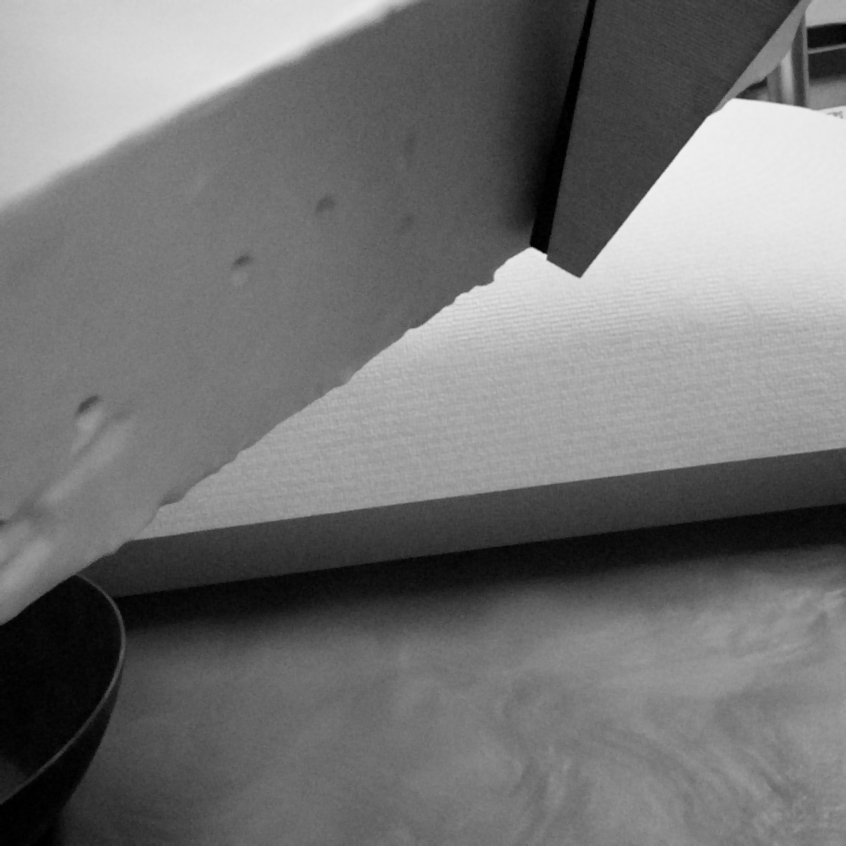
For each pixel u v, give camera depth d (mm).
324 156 94
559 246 122
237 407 102
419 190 107
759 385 519
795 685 446
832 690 441
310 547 549
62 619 478
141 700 496
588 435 525
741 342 519
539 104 115
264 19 89
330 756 450
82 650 466
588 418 524
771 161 578
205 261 89
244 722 474
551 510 540
